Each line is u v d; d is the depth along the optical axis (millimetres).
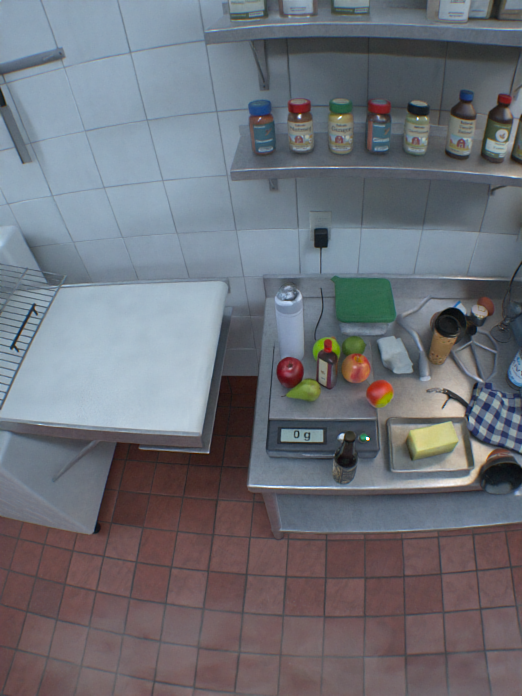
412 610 1373
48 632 1403
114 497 1798
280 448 1073
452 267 1376
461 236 1272
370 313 1290
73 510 1446
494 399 1106
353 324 1366
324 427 1094
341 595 1452
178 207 1290
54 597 1500
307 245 1371
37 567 1587
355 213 1257
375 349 1324
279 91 980
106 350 1120
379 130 888
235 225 1333
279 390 1164
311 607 1434
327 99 985
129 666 1319
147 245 1417
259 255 1420
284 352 1188
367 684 1219
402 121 1006
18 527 1712
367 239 1328
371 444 1049
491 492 978
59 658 1337
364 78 927
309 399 1103
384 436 1129
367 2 661
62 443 1410
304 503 1559
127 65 933
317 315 1441
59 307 1258
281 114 1031
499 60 827
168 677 1290
